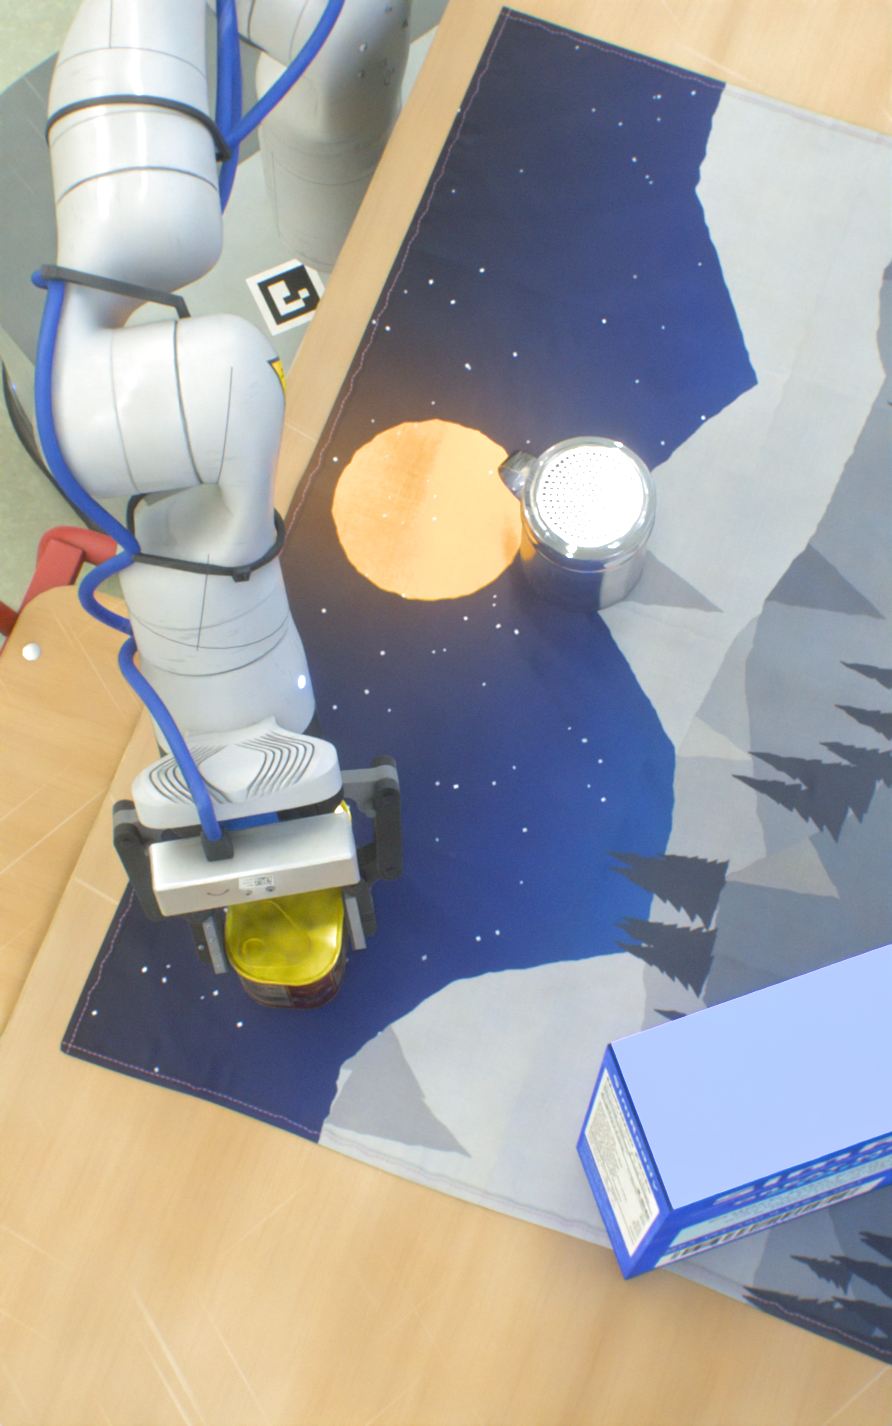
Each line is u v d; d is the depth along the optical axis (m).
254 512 1.153
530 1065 1.413
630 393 1.522
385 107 1.721
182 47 1.173
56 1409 1.366
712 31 1.588
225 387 1.119
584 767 1.460
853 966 1.113
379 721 1.468
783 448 1.512
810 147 1.565
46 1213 1.394
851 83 1.578
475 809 1.454
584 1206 1.393
